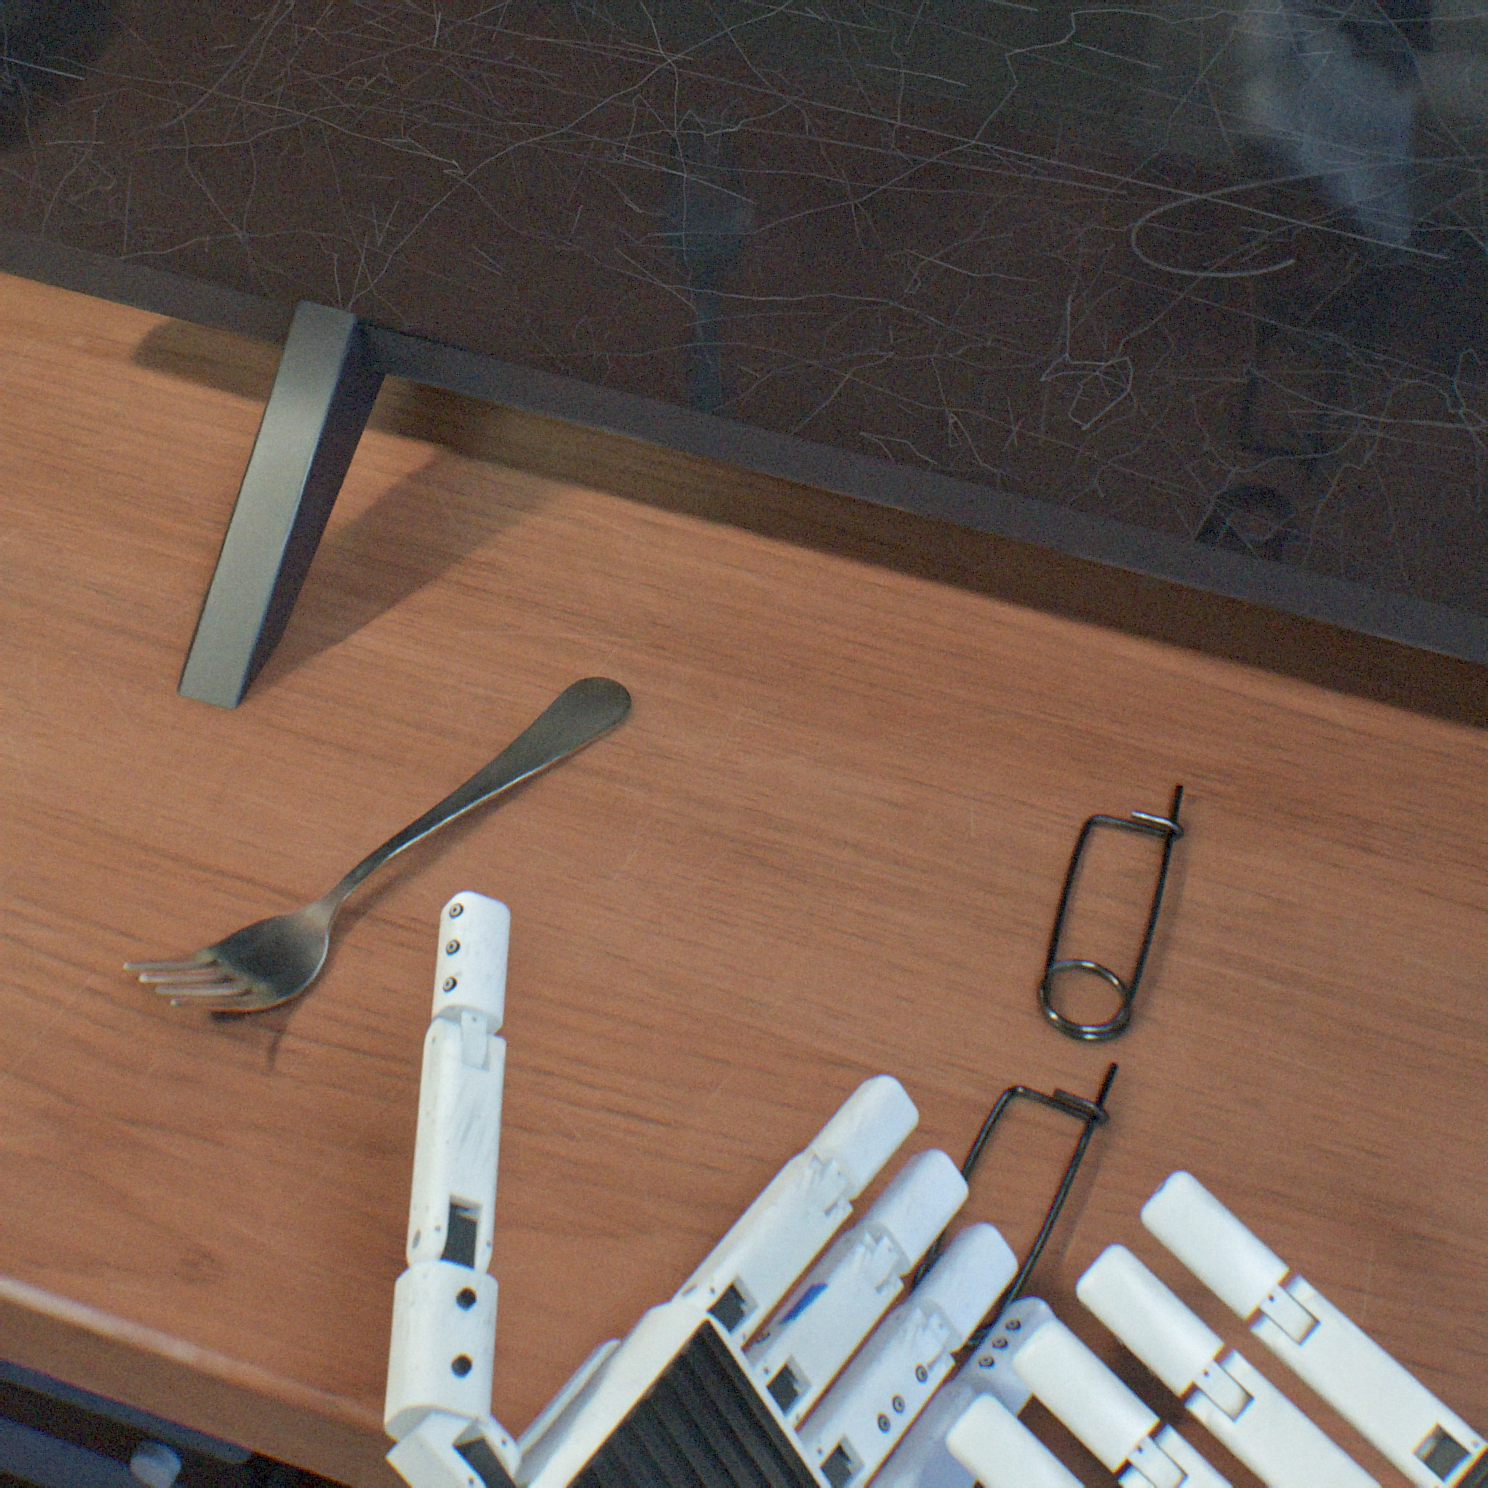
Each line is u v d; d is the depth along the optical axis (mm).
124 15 968
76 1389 1018
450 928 749
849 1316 743
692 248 938
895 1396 741
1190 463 914
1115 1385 701
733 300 942
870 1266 756
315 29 945
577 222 948
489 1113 719
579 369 977
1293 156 851
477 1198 704
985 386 926
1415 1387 683
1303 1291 703
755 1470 697
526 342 979
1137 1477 695
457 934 747
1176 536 929
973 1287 770
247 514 988
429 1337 677
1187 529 927
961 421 935
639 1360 700
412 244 975
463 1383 673
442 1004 736
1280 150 852
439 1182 703
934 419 939
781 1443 703
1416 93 829
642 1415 683
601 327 965
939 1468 740
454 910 751
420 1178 709
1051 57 862
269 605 981
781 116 903
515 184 949
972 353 921
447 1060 723
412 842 924
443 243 970
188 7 958
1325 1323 696
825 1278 747
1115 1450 696
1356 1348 691
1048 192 884
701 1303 720
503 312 976
